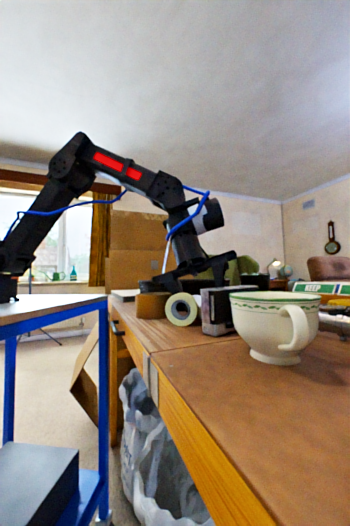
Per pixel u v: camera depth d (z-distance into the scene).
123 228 1.143
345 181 3.413
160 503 0.624
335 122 2.212
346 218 3.399
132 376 0.930
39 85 1.721
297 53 1.515
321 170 3.226
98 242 2.925
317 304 0.175
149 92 1.808
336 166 3.115
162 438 0.632
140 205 3.391
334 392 0.139
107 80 1.690
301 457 0.090
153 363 0.208
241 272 1.982
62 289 2.896
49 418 1.191
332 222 3.576
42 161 2.821
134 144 2.505
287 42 1.442
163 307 0.404
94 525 0.668
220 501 0.098
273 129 2.298
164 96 1.851
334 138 2.472
